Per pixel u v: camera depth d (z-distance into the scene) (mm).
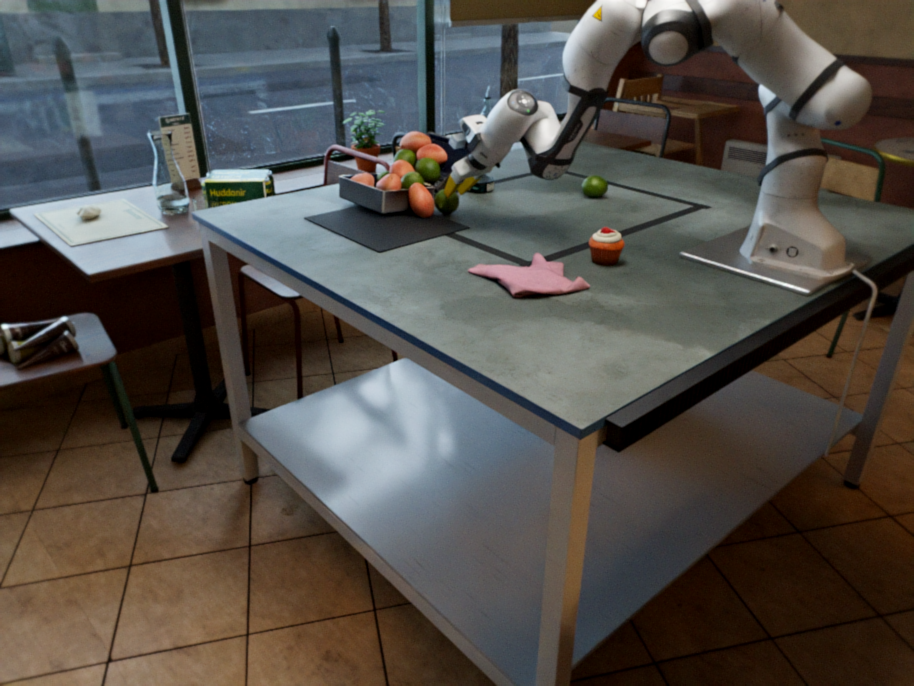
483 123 1638
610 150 2545
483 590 1545
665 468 1933
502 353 1183
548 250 1625
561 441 1043
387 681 1618
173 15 2634
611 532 1710
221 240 1779
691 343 1223
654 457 1976
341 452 1980
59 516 2089
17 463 2308
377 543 1668
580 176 2217
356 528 1712
